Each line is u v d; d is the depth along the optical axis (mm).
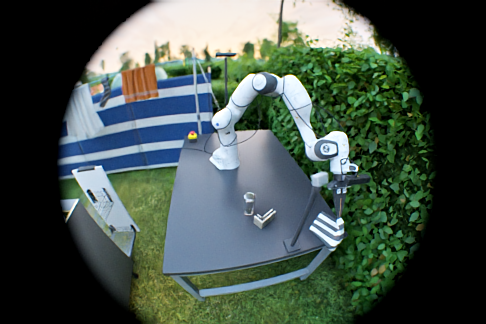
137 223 1460
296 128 1537
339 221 680
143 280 1003
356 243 797
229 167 1087
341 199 672
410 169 523
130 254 1009
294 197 894
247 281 1105
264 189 944
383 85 504
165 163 2150
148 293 921
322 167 1145
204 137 1481
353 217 925
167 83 1570
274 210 817
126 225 1158
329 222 746
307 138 761
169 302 901
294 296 994
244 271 1174
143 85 1215
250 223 750
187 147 1323
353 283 764
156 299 899
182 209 798
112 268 714
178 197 865
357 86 779
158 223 1490
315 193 453
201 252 616
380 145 681
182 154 1232
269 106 2246
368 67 620
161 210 1637
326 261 1203
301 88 639
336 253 1057
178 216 760
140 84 1197
